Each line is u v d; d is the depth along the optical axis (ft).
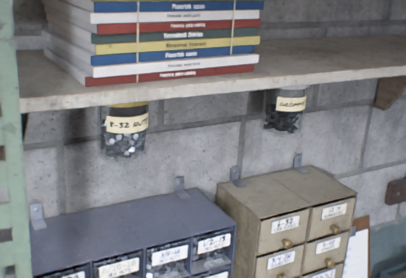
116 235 3.009
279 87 2.577
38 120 2.932
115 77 2.199
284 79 2.574
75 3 2.206
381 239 5.128
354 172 4.573
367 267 4.920
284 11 3.555
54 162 3.068
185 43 2.356
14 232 1.439
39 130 2.955
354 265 4.822
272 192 3.670
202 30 2.393
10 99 1.309
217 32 2.443
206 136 3.579
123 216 3.218
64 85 2.148
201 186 3.710
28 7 2.698
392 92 4.158
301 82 2.640
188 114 3.441
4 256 1.449
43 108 1.998
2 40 1.252
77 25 2.247
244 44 2.554
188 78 2.393
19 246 1.462
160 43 2.282
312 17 3.701
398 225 5.199
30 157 2.982
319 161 4.265
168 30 2.270
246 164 3.860
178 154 3.510
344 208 3.718
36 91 2.041
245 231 3.481
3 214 1.405
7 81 1.291
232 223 3.225
